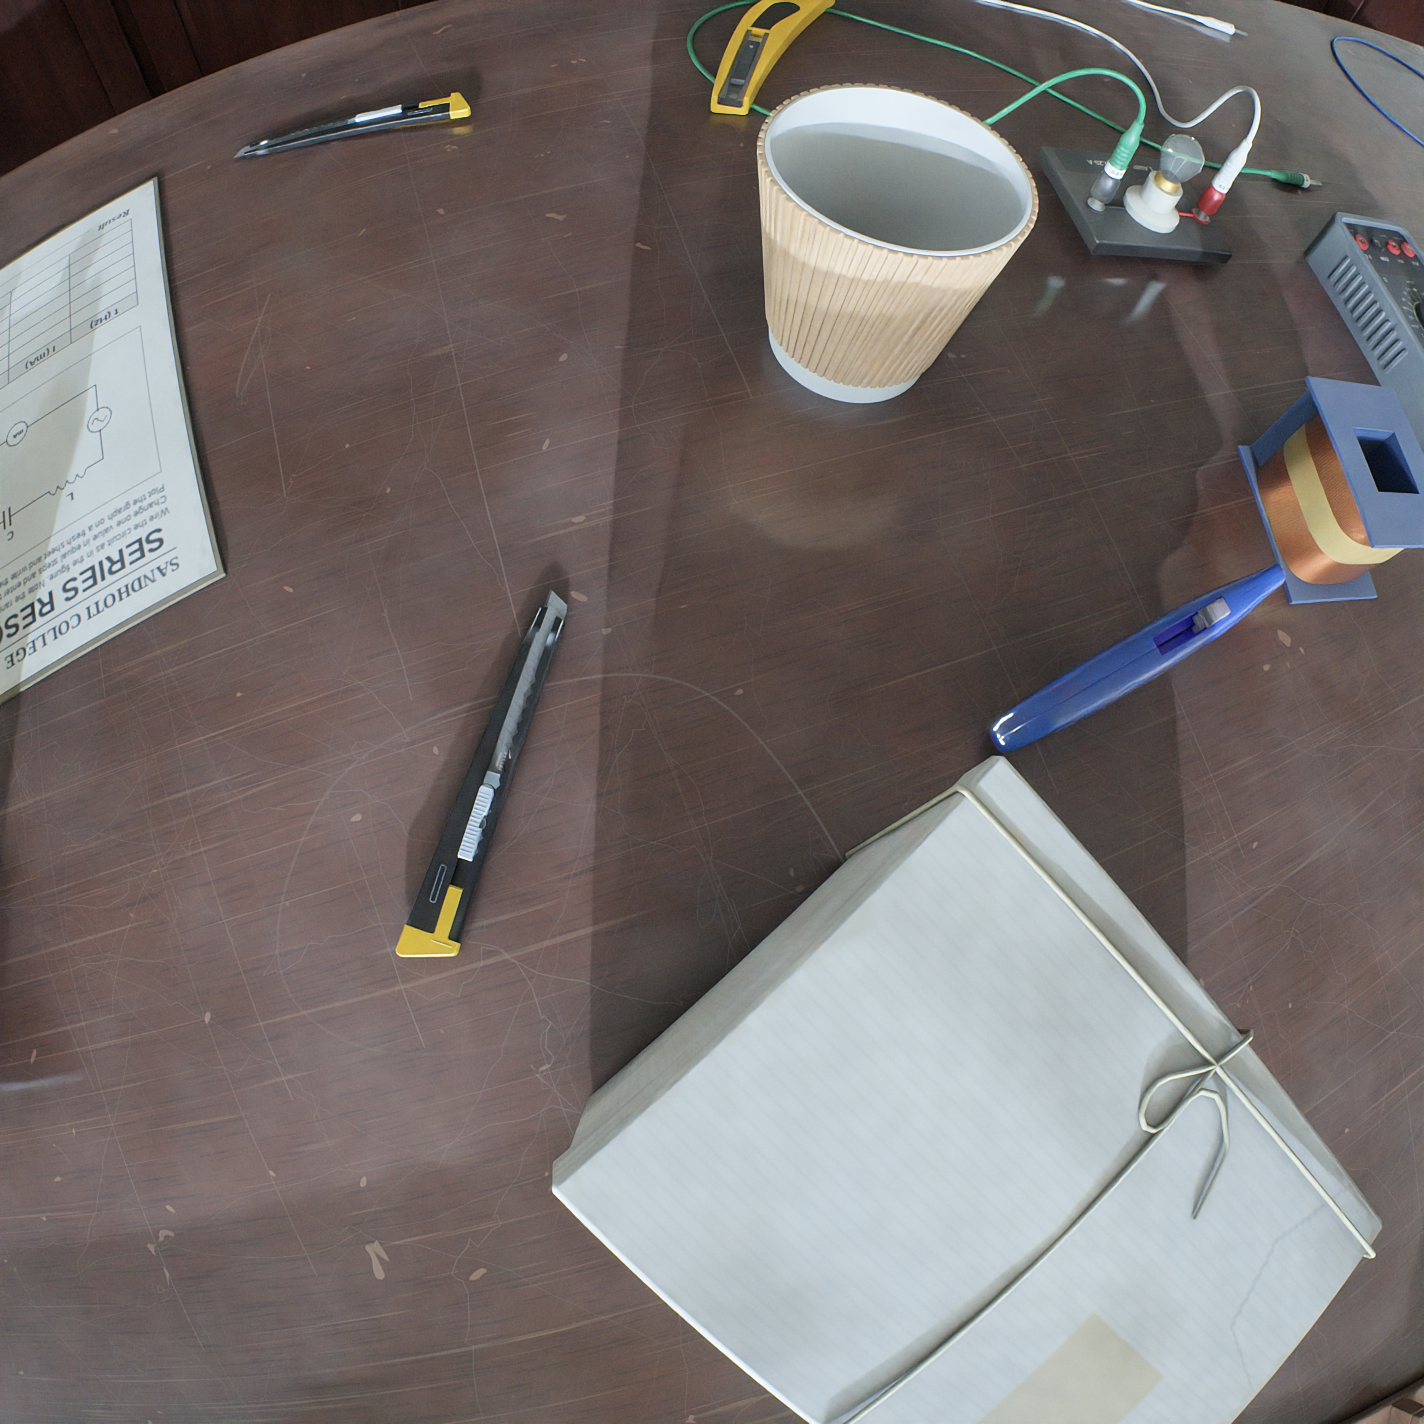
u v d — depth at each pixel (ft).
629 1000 1.007
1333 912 1.082
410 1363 0.856
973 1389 0.530
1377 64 1.881
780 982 0.619
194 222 1.295
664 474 1.190
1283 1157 0.593
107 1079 0.919
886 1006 0.614
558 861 1.045
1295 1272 0.563
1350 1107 1.002
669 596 1.143
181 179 1.329
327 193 1.317
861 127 1.026
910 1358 0.539
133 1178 0.885
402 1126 0.945
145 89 4.060
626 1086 0.782
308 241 1.283
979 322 1.304
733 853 1.061
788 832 1.072
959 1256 0.563
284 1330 0.850
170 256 1.271
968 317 1.305
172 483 1.138
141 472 1.141
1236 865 1.093
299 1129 0.931
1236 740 1.142
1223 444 1.282
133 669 1.070
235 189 1.320
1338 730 1.160
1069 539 1.206
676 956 1.024
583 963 1.015
